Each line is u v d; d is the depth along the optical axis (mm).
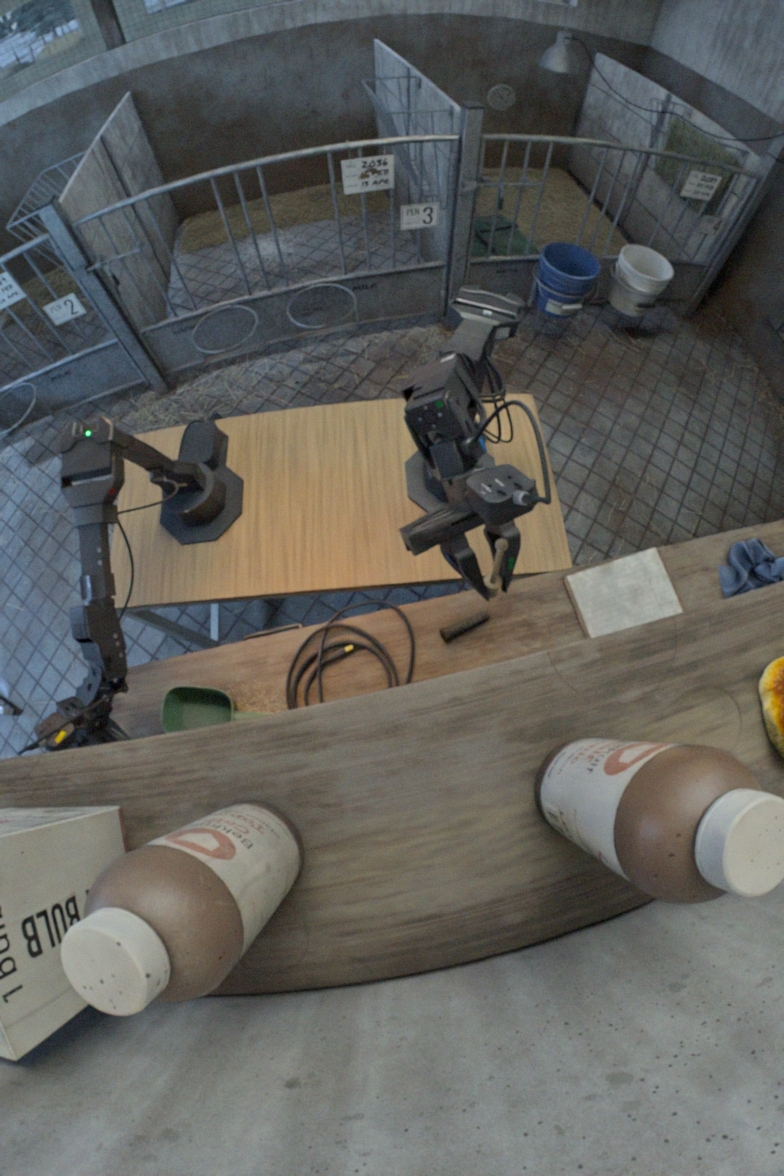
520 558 953
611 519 1797
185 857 178
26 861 199
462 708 338
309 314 1804
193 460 960
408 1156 115
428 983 274
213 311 1612
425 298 1854
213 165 2087
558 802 263
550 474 1005
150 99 1506
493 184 1281
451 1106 146
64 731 520
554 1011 207
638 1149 90
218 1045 214
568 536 1777
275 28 1305
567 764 275
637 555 841
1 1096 116
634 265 1710
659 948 234
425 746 331
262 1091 168
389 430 1034
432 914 298
